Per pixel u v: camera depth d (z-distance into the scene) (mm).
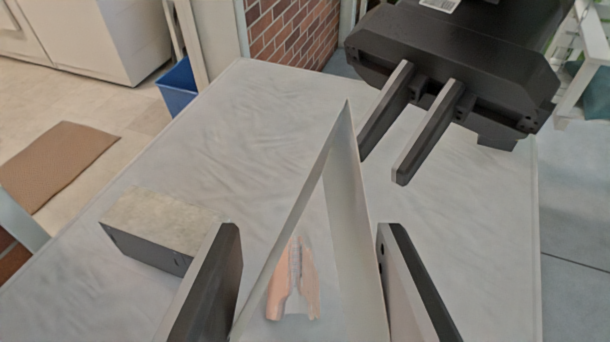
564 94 1302
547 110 173
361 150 198
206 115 819
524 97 173
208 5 1269
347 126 118
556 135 1897
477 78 182
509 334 475
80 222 622
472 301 507
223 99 859
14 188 1745
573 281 1341
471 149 717
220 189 664
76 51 2238
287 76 920
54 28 2164
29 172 1818
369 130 197
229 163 710
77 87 2356
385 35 200
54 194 1706
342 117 126
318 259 560
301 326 490
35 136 2023
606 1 1840
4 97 2304
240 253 121
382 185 659
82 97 2274
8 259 726
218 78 923
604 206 1572
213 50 1406
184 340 72
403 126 772
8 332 495
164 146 751
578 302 1286
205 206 638
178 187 671
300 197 121
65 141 1973
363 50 224
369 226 104
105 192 668
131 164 717
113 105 2204
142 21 2201
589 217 1535
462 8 197
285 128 779
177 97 1770
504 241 571
